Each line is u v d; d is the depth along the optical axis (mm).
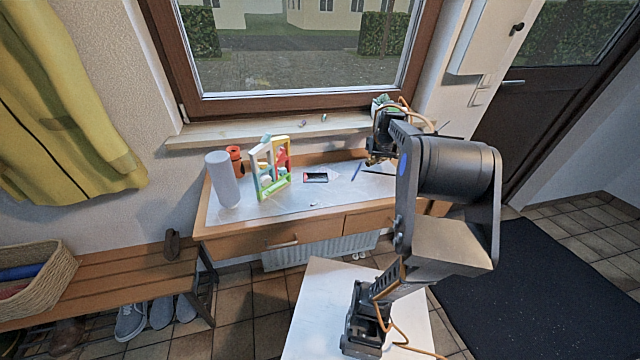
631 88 1230
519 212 1875
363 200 724
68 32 544
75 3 517
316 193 744
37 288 737
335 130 845
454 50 811
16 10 410
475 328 1172
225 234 620
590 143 1466
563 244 1628
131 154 678
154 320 999
